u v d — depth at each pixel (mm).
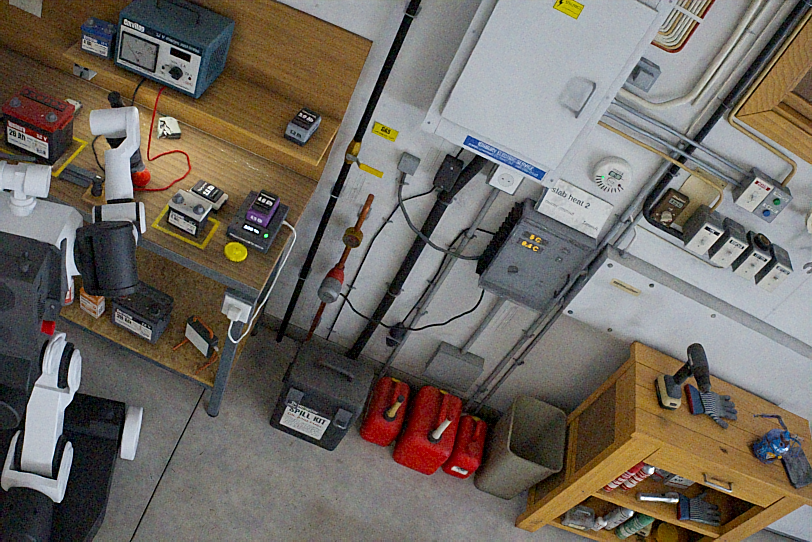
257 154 2300
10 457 1865
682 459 2200
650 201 2074
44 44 2153
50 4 2034
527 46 1731
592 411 2569
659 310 2294
